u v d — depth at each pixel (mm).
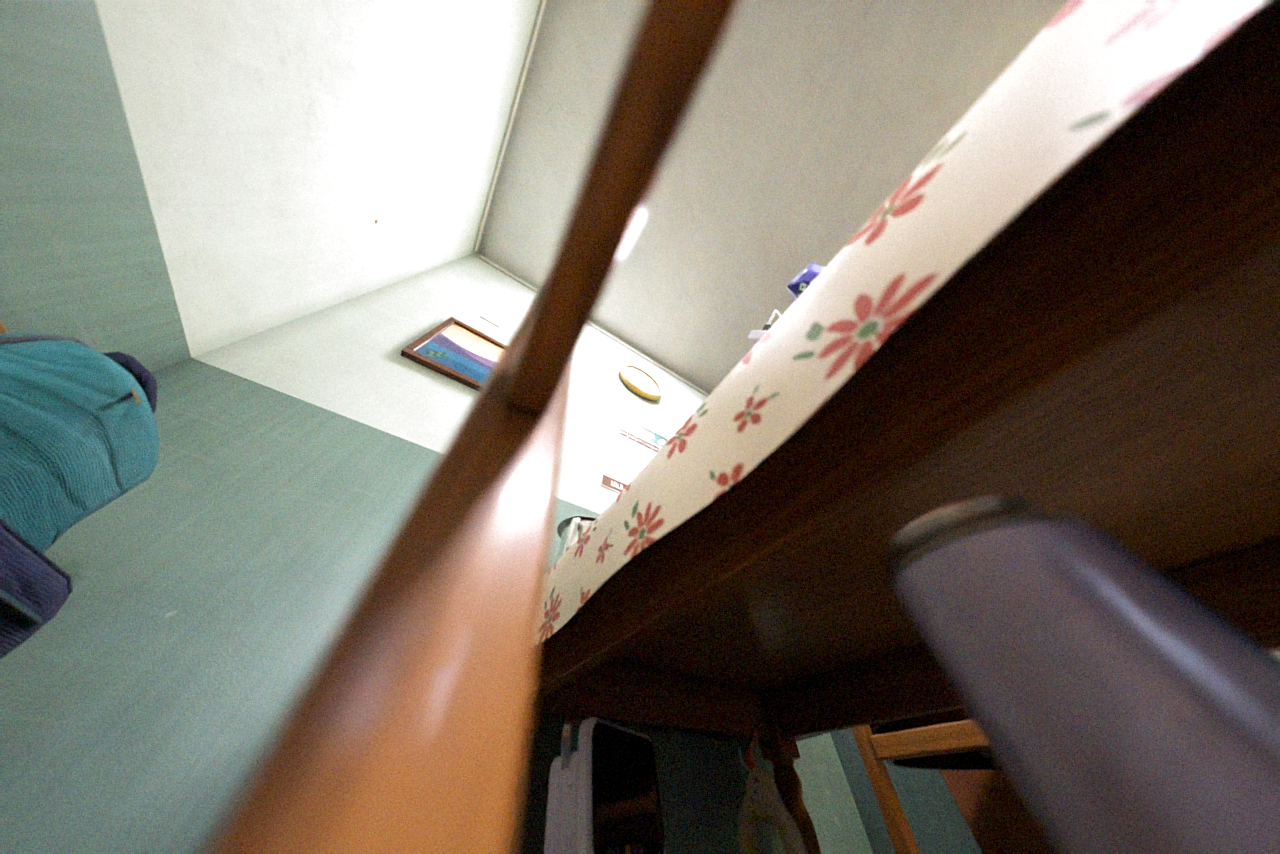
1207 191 120
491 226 1804
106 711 372
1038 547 96
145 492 505
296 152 674
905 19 1340
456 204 1397
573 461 1106
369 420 795
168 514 503
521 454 94
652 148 66
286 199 701
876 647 580
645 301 2062
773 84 1458
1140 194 135
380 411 828
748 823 296
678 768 653
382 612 54
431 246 1367
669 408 1877
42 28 359
